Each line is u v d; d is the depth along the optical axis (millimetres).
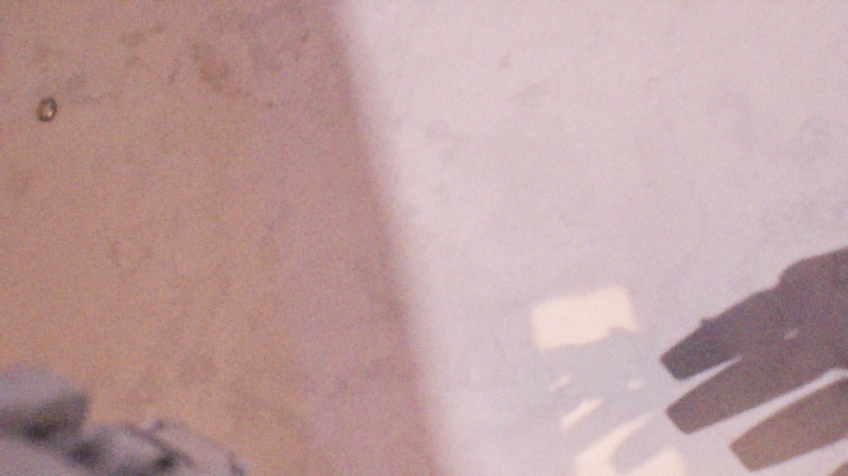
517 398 201
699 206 184
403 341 220
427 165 224
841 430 163
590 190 198
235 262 258
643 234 190
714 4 188
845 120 171
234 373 251
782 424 169
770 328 173
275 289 247
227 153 266
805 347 169
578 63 204
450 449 208
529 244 205
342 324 232
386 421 220
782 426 169
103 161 300
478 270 211
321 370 234
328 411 230
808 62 176
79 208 303
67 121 315
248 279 254
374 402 223
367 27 242
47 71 326
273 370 243
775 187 176
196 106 277
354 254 233
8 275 321
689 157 187
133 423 272
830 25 175
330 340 234
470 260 213
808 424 167
